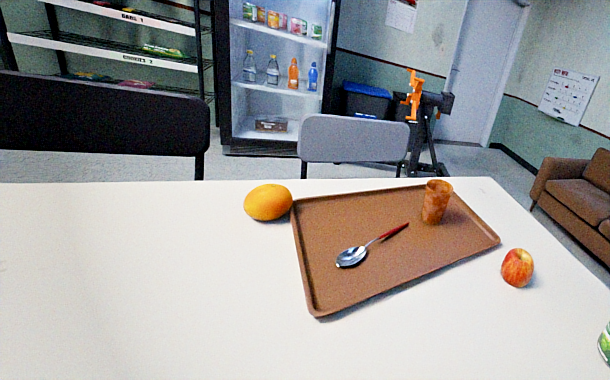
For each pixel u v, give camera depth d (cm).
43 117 61.6
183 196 49.2
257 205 46.9
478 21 308.0
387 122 110.1
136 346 28.7
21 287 30.2
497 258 61.3
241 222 48.0
